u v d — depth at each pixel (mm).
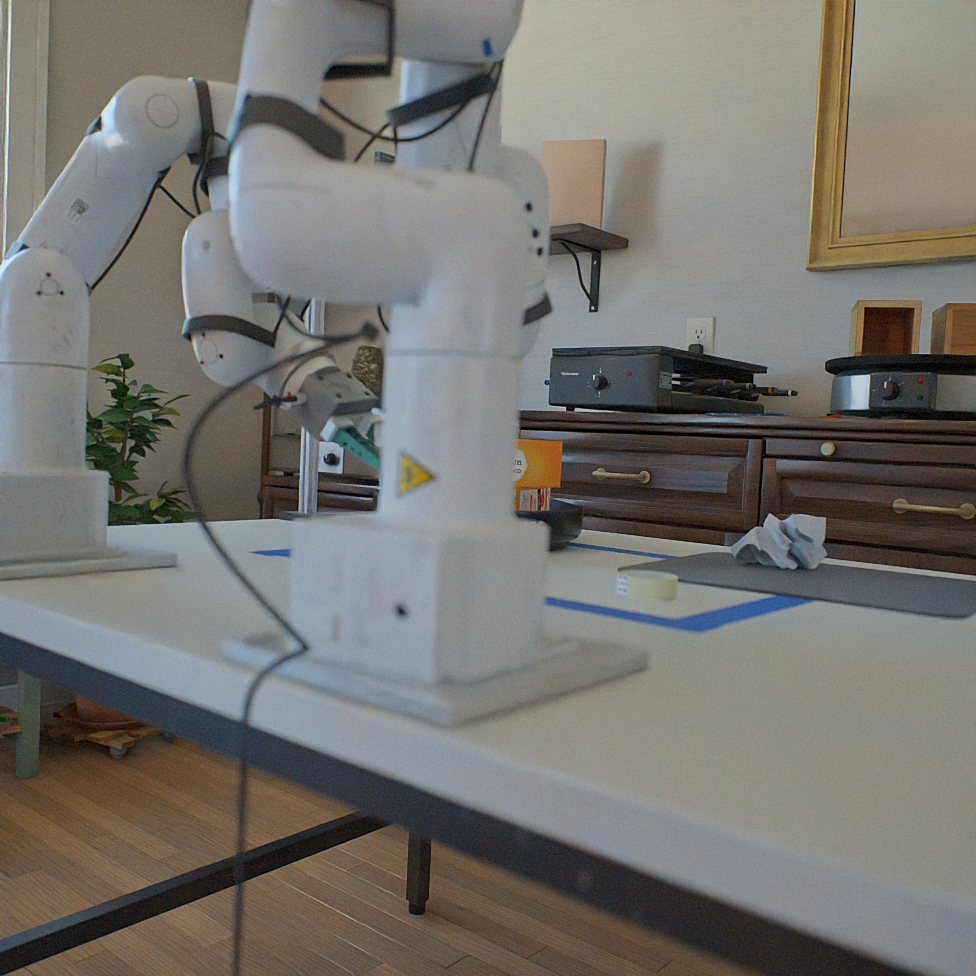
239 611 727
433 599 497
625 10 2310
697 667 615
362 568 523
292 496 2397
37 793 2177
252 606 750
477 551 510
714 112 2163
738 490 1584
